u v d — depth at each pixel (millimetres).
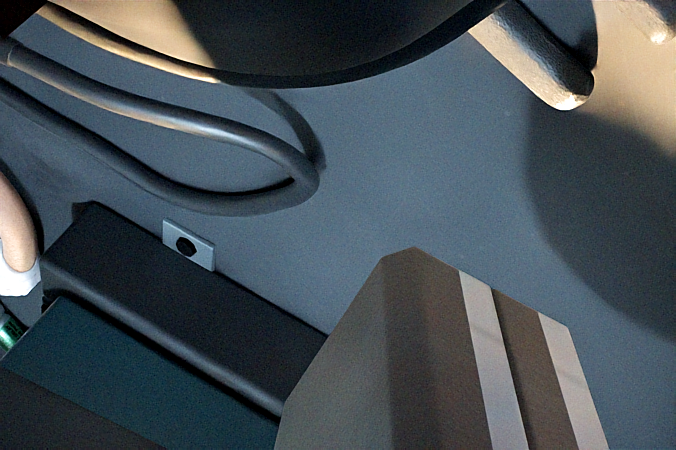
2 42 358
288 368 423
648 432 378
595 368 372
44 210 481
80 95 353
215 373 422
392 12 66
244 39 68
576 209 335
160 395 417
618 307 350
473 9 71
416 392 86
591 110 310
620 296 347
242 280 440
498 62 316
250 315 434
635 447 386
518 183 340
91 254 441
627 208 325
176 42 71
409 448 80
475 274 373
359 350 100
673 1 269
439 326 96
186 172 416
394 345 93
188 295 436
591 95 307
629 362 363
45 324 427
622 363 364
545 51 295
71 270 436
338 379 102
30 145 457
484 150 338
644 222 325
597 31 294
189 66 77
